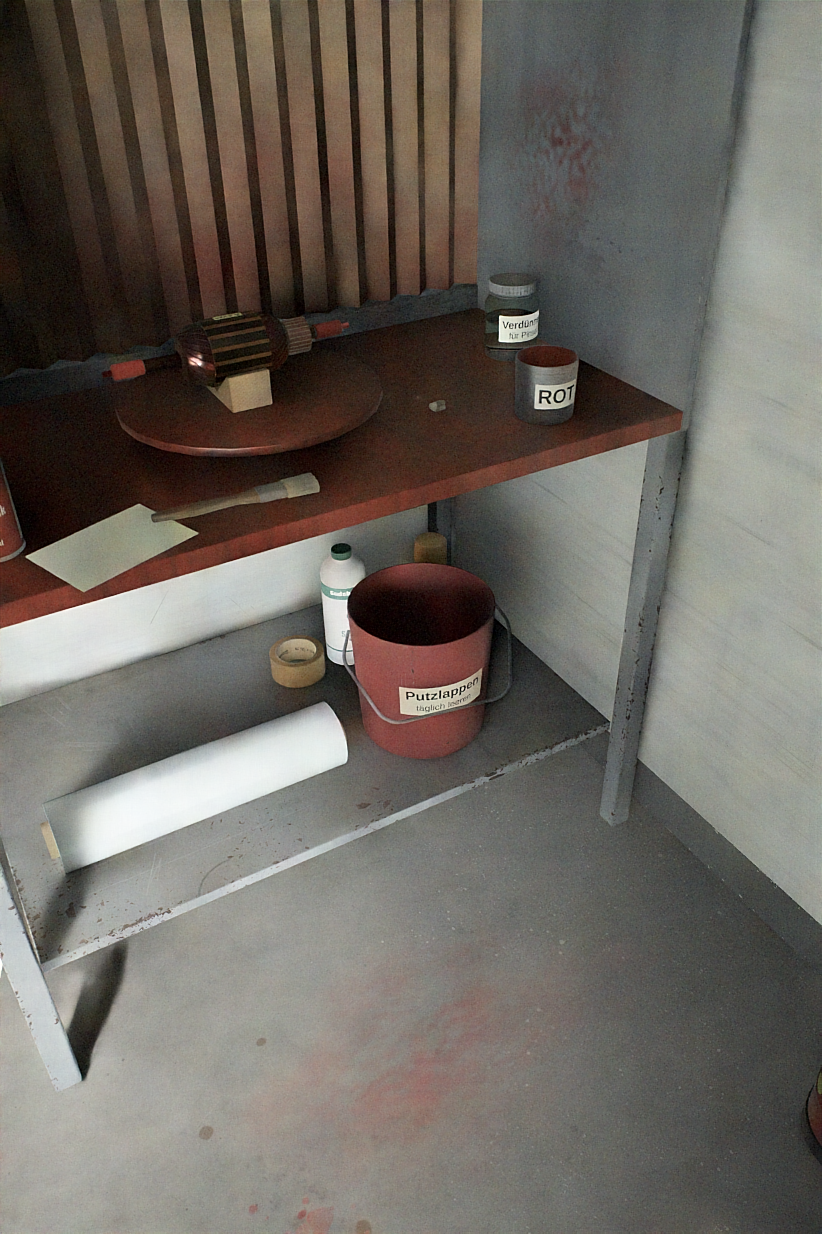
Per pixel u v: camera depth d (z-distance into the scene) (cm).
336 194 161.3
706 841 181.2
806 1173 138.8
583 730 178.7
